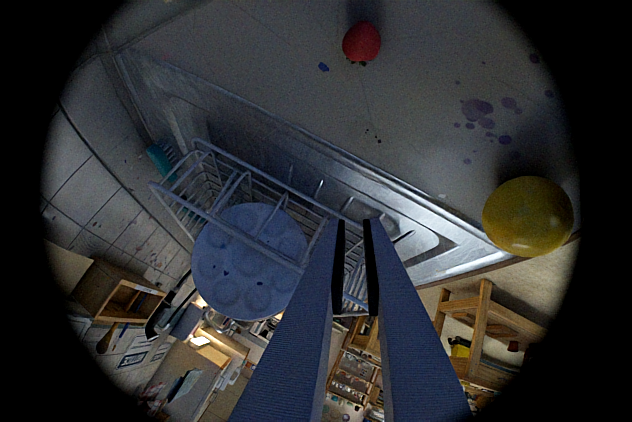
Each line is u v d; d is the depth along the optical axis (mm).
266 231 365
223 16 180
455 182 206
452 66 138
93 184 382
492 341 3031
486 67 128
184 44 222
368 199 292
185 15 193
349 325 5135
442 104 160
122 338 695
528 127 140
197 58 230
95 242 442
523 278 1663
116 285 429
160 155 411
